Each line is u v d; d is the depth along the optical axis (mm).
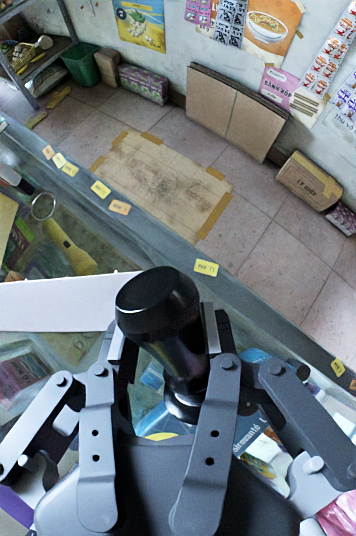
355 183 921
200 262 222
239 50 733
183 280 102
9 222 226
